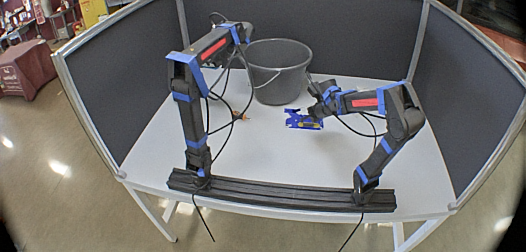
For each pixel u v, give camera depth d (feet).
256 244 4.436
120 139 3.105
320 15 4.045
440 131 3.038
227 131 3.618
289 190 2.628
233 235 4.615
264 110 3.961
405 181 2.675
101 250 4.051
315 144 3.329
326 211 2.489
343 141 3.334
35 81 9.549
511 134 1.357
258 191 2.640
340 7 3.873
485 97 1.942
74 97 2.120
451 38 2.714
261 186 2.718
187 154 2.489
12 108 8.863
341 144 3.293
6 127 7.533
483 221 3.715
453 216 4.146
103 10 14.545
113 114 2.936
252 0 4.106
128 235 4.471
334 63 4.562
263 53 4.316
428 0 3.181
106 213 4.867
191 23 4.578
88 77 2.412
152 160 3.199
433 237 3.893
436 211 2.234
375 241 4.179
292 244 4.389
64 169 5.870
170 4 4.055
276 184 2.703
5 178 5.174
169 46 4.259
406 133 1.524
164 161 3.185
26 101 9.283
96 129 2.611
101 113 2.695
